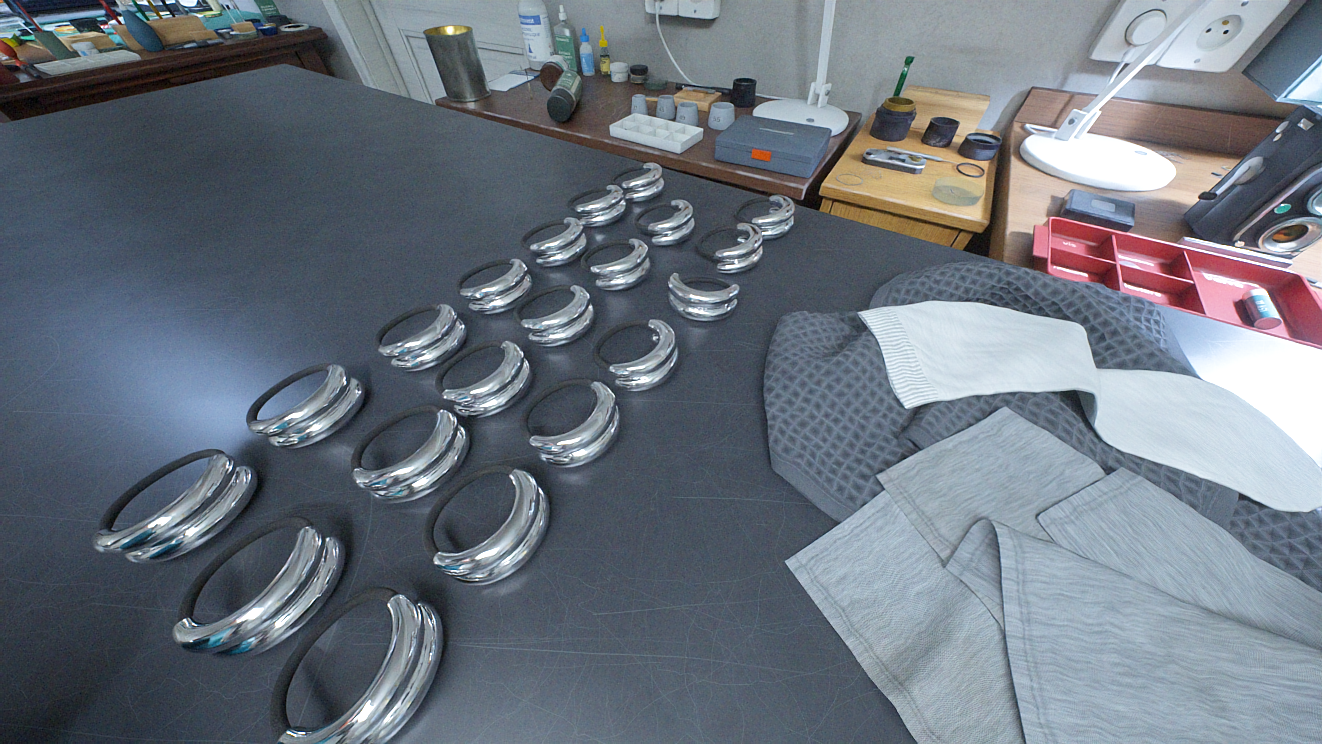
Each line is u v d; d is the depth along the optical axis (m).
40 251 0.358
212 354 0.276
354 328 0.293
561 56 0.940
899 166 0.636
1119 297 0.287
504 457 0.225
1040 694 0.150
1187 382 0.221
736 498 0.209
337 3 1.374
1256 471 0.193
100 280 0.331
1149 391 0.226
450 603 0.178
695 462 0.223
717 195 0.423
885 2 0.723
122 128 0.551
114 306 0.309
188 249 0.360
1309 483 0.193
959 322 0.254
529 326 0.265
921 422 0.214
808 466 0.210
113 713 0.154
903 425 0.223
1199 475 0.192
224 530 0.199
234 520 0.202
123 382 0.261
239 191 0.431
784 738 0.149
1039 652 0.155
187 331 0.291
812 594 0.179
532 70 1.059
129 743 0.149
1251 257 0.404
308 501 0.209
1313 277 0.427
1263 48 0.567
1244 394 0.252
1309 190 0.393
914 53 0.749
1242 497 0.196
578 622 0.174
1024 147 0.623
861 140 0.723
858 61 0.796
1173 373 0.226
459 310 0.305
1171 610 0.156
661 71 0.995
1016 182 0.571
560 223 0.360
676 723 0.152
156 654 0.167
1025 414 0.214
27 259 0.350
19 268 0.342
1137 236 0.437
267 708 0.155
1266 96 0.593
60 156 0.491
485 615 0.175
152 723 0.153
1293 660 0.139
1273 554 0.180
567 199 0.418
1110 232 0.446
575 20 1.016
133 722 0.153
